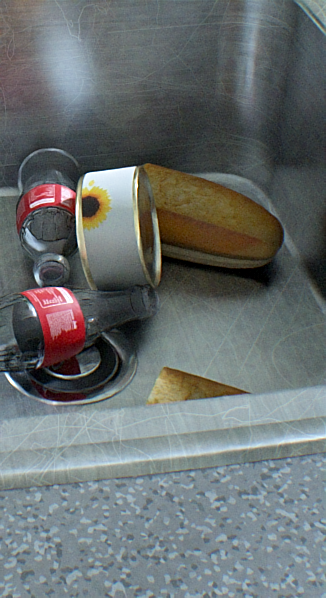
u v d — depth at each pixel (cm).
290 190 86.5
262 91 90.1
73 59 89.1
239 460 43.3
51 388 72.4
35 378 73.2
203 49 89.9
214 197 84.0
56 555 39.6
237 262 82.3
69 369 73.5
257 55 89.3
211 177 94.6
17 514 41.4
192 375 66.9
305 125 83.2
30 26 87.5
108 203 76.4
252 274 82.7
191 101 91.8
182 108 92.0
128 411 45.8
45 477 42.7
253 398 46.2
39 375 73.5
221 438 44.0
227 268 83.5
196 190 84.7
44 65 89.0
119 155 93.3
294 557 39.0
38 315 71.6
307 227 83.0
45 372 73.7
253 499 41.6
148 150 93.4
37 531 40.6
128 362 74.3
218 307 79.4
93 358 74.5
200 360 74.4
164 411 45.8
